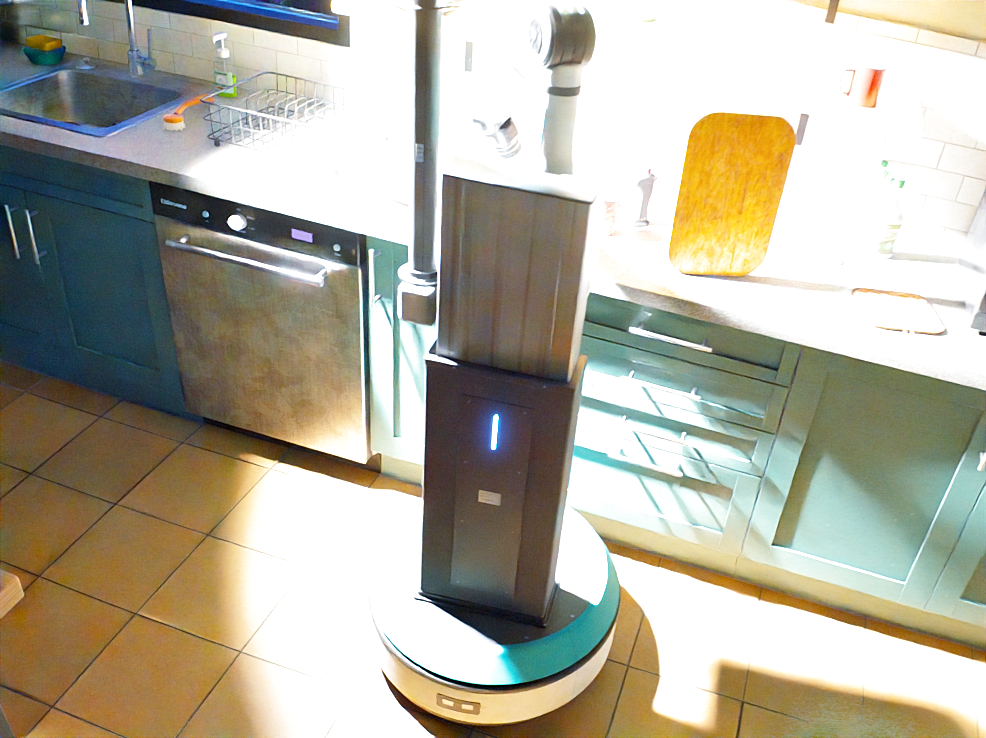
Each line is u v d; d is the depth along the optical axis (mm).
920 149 2329
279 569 2350
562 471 1748
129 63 2674
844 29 2227
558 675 1980
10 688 1935
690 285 2067
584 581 2116
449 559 1932
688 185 1978
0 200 2439
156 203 2279
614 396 2244
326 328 2353
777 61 2144
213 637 2146
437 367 1660
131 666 2041
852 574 2344
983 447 2050
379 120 2671
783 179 2002
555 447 1717
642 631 2345
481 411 1696
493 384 1660
